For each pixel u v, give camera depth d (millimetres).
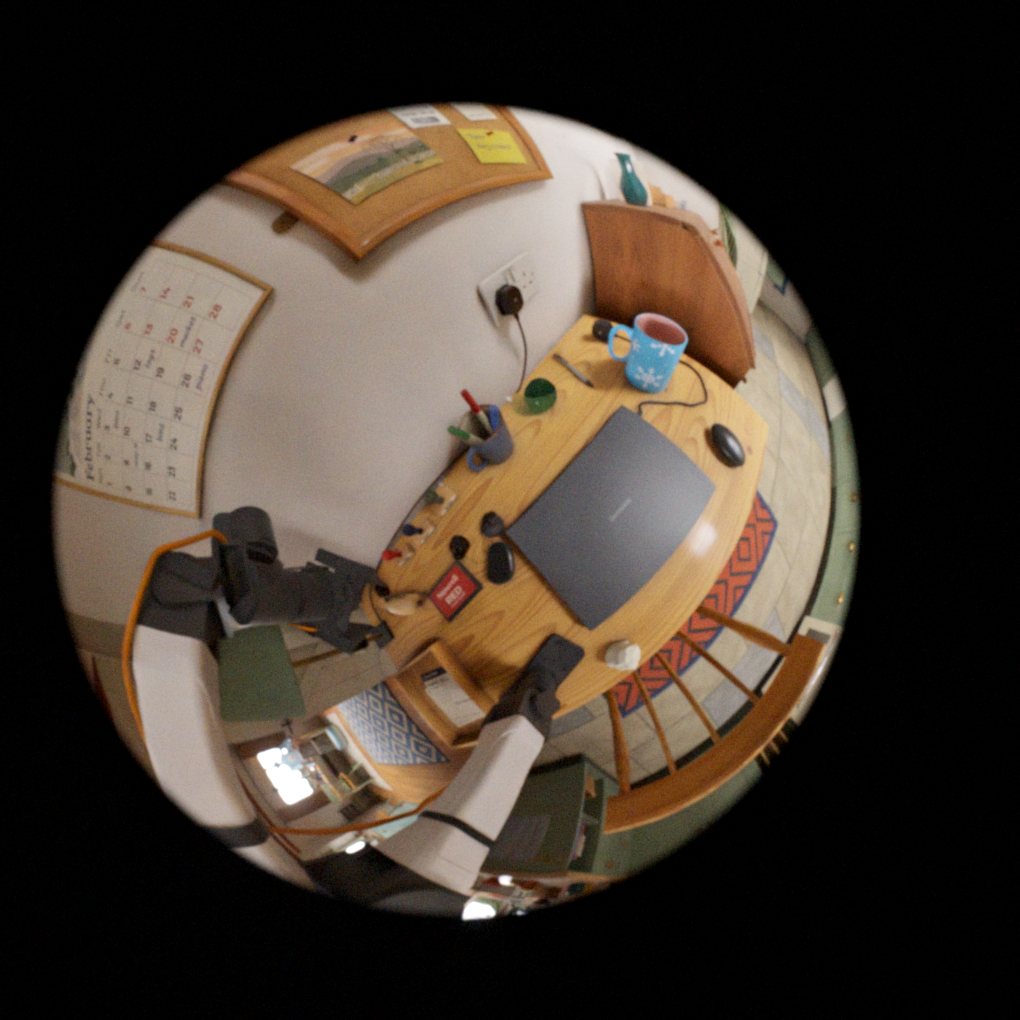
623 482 229
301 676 614
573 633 248
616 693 560
